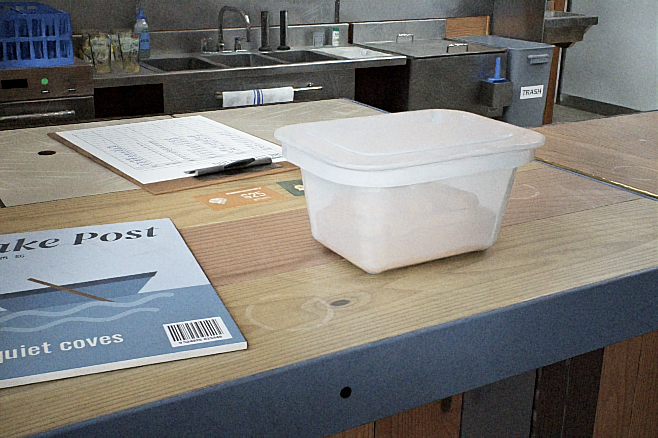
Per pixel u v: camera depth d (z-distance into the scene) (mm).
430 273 715
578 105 6654
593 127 1259
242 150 1072
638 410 1326
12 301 632
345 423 595
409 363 611
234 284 685
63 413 501
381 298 664
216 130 1173
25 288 654
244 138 1133
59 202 875
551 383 1158
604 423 1289
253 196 904
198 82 3433
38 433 480
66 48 3061
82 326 595
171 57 3768
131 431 507
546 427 1180
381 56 3955
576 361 1194
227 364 560
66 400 515
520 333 665
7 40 2906
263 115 1296
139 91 3615
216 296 647
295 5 4148
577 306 691
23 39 2930
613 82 6335
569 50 6653
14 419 495
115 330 590
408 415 1018
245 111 1321
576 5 6527
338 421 591
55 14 2959
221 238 784
